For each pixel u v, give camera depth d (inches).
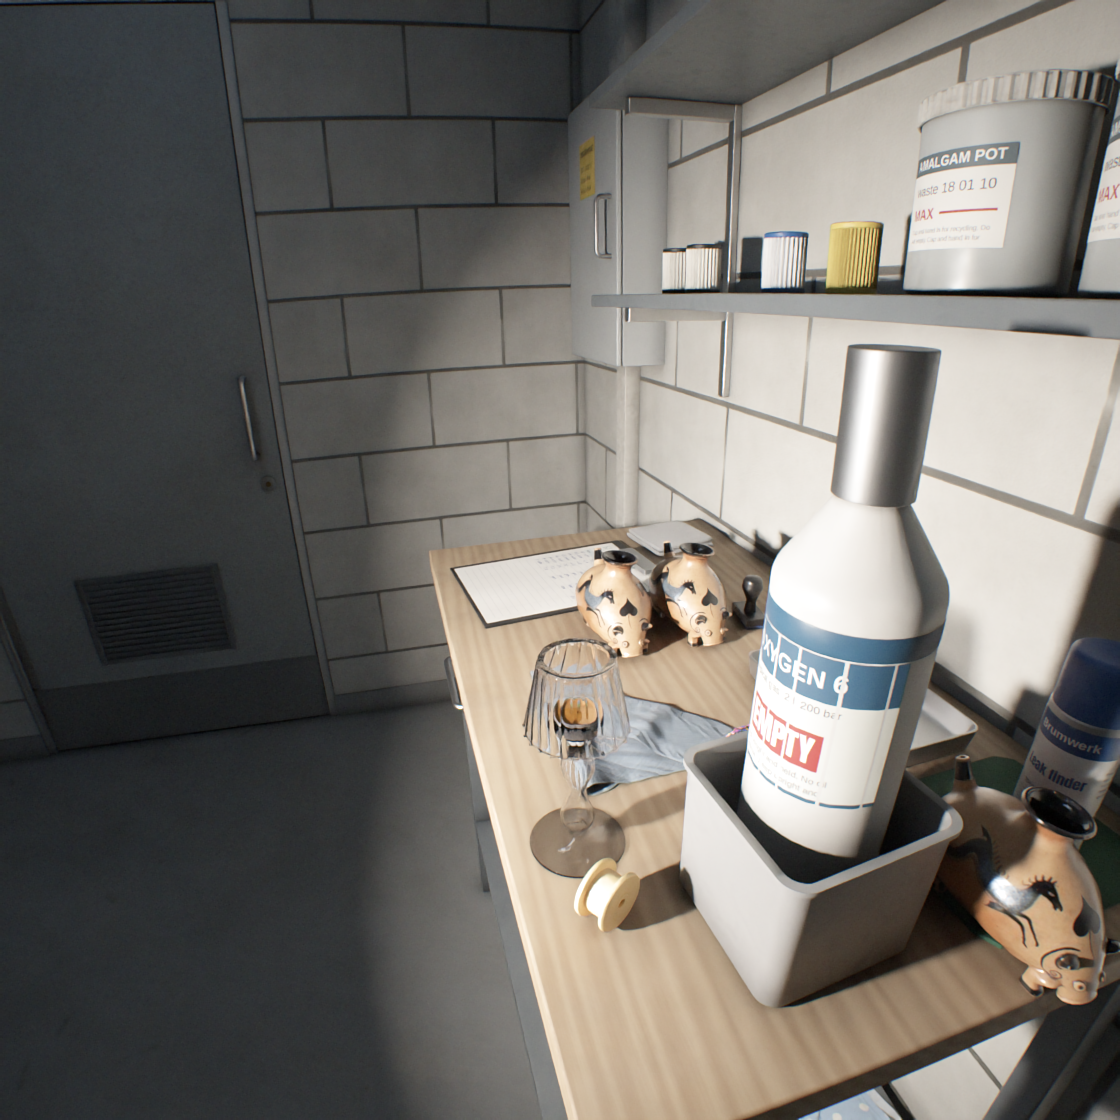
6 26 50.66
